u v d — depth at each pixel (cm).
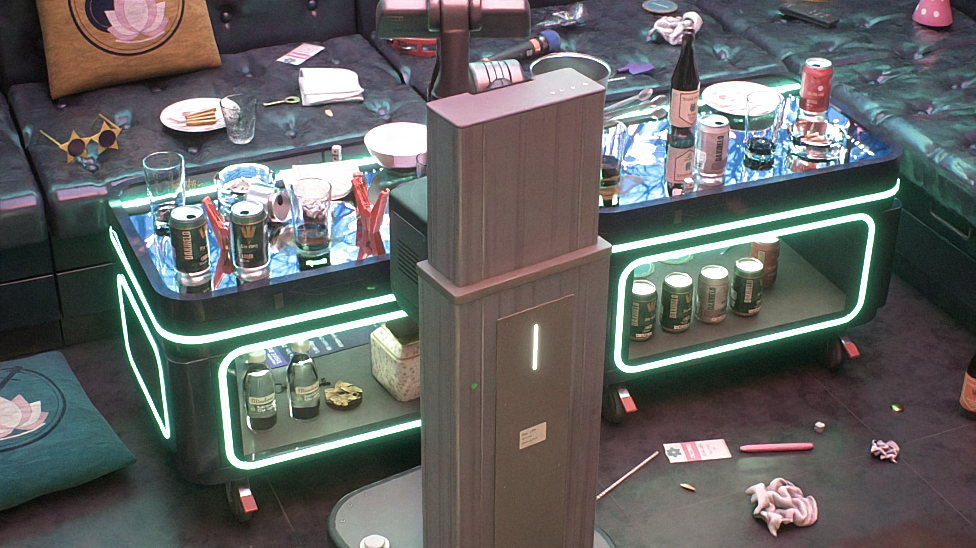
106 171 323.6
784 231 309.1
